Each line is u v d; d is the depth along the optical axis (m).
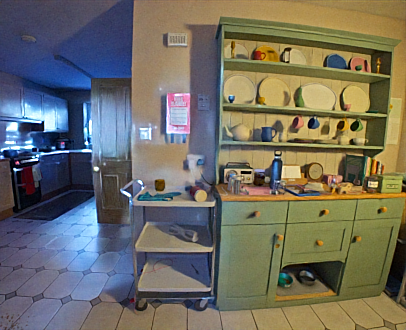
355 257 1.251
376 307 1.216
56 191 3.651
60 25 1.699
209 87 1.435
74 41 2.030
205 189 1.362
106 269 1.636
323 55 1.423
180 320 1.172
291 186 1.337
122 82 2.315
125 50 2.322
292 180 1.406
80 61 2.616
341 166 1.557
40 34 1.832
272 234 1.187
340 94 1.472
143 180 1.506
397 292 1.303
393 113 1.528
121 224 2.566
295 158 1.525
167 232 1.400
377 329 1.054
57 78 3.350
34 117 3.255
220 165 1.502
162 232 1.397
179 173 1.513
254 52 1.266
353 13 1.403
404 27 1.436
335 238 1.219
